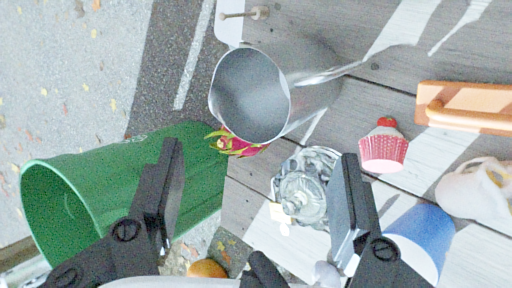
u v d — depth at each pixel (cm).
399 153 54.5
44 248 179.3
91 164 150.7
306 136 69.1
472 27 49.3
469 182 48.1
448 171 56.3
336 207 16.6
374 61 57.5
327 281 71.5
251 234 86.7
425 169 58.1
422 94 50.9
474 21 49.0
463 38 50.2
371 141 55.4
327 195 18.5
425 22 52.1
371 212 15.7
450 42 51.1
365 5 55.9
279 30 65.6
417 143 57.6
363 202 15.0
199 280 11.3
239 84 60.7
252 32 69.1
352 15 57.4
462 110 45.2
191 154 179.6
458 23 50.0
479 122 44.1
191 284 11.0
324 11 59.8
